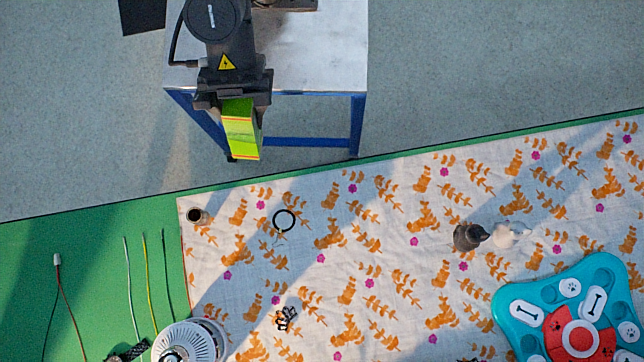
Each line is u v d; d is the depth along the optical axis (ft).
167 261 3.688
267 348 3.601
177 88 3.887
